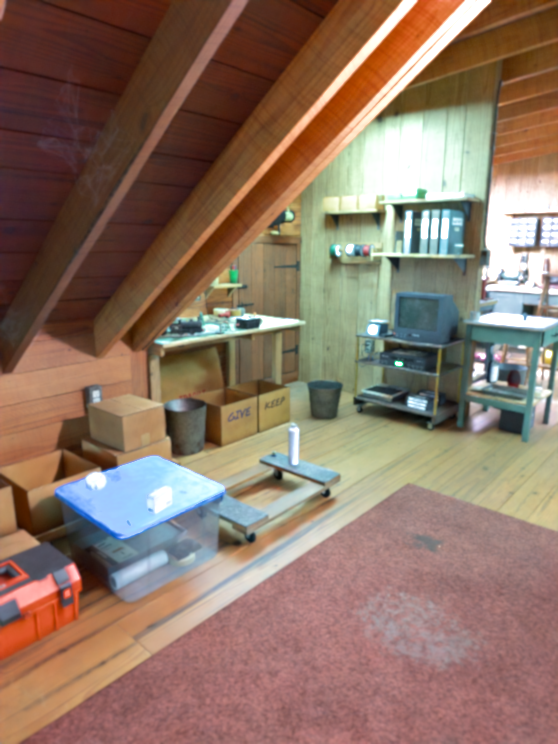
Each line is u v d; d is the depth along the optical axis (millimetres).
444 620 1804
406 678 1558
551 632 1748
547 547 2251
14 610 1596
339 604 1883
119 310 2474
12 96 1278
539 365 4622
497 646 1686
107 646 1679
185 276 2452
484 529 2394
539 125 4676
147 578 2028
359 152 4163
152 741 1348
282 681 1544
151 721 1406
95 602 1887
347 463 3129
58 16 1147
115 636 1723
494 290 6451
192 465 3079
